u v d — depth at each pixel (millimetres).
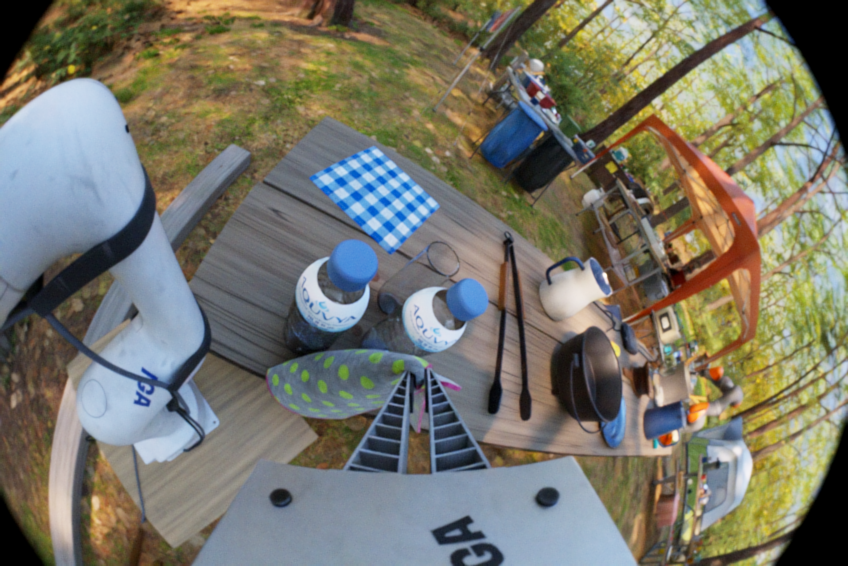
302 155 471
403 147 2005
